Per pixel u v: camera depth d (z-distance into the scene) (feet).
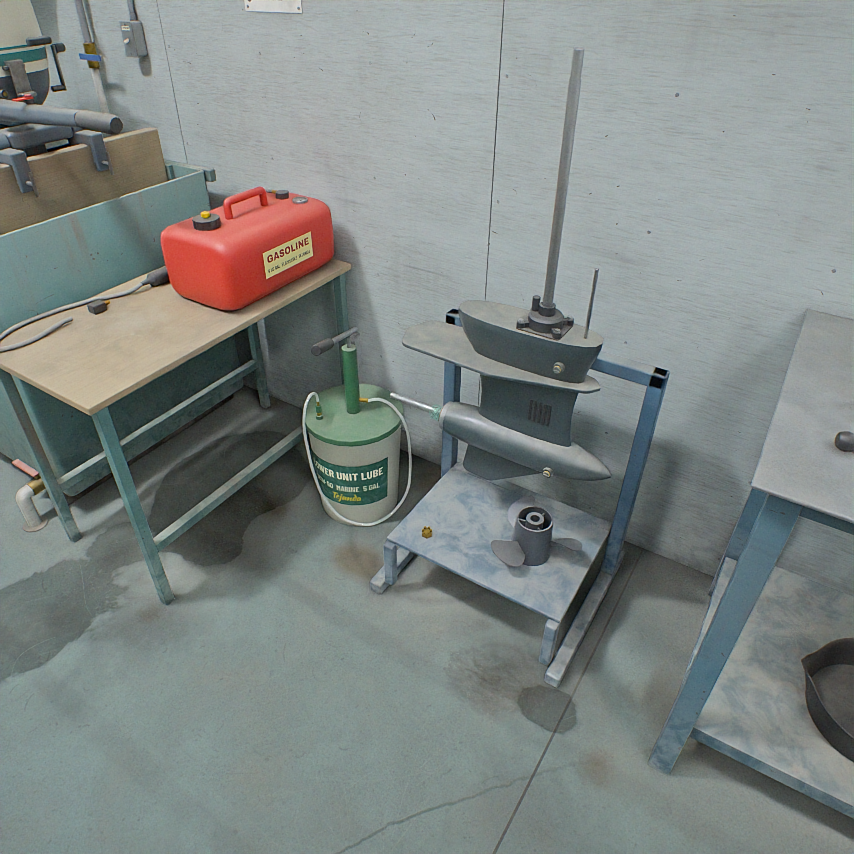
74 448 6.713
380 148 6.012
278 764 4.928
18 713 5.225
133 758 4.948
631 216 5.078
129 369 5.101
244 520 7.049
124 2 6.797
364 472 6.497
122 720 5.197
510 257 5.854
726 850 4.429
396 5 5.230
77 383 4.937
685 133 4.568
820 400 3.735
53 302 6.007
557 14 4.621
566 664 5.495
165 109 7.280
